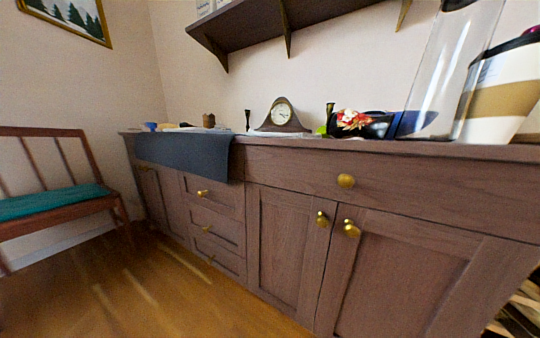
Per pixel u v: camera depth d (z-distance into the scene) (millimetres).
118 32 892
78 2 736
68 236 814
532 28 312
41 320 502
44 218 514
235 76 811
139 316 523
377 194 244
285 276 418
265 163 342
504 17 373
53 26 686
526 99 178
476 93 209
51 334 468
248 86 787
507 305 456
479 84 206
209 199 509
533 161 155
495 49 193
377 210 251
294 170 309
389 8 466
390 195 235
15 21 604
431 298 250
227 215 468
